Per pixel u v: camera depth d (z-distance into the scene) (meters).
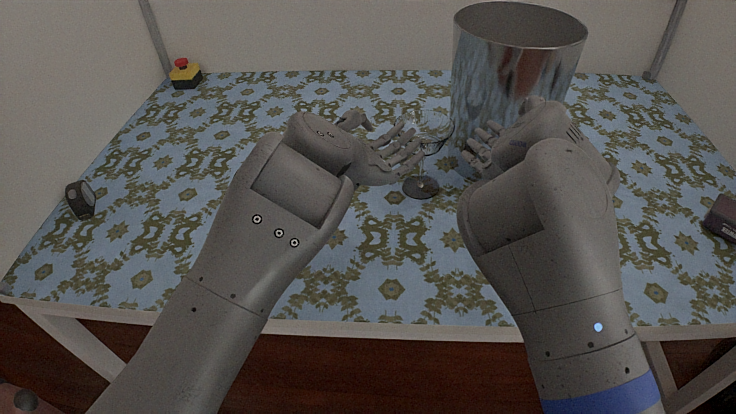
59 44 0.782
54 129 0.789
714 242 0.676
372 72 1.179
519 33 0.772
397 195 0.793
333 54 1.161
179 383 0.274
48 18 0.742
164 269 0.677
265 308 0.324
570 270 0.253
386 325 0.598
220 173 0.861
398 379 1.251
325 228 0.339
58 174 0.806
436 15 1.064
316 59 1.175
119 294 0.640
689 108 0.976
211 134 0.972
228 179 0.845
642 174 0.817
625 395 0.232
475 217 0.317
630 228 0.710
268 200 0.322
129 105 1.042
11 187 0.685
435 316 0.599
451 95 0.755
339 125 0.532
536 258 0.266
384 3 1.049
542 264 0.263
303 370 1.281
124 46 1.003
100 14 0.900
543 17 0.731
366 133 0.952
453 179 0.822
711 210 0.669
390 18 1.077
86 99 0.880
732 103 0.818
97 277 0.666
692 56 0.951
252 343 0.321
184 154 0.916
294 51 1.160
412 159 0.602
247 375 1.271
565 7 1.020
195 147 0.935
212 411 0.294
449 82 1.121
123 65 1.006
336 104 1.053
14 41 0.663
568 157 0.279
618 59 1.110
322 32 1.115
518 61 0.597
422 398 1.206
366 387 1.236
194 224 0.752
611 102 1.028
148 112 1.066
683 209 0.739
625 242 0.687
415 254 0.685
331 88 1.117
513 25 0.766
